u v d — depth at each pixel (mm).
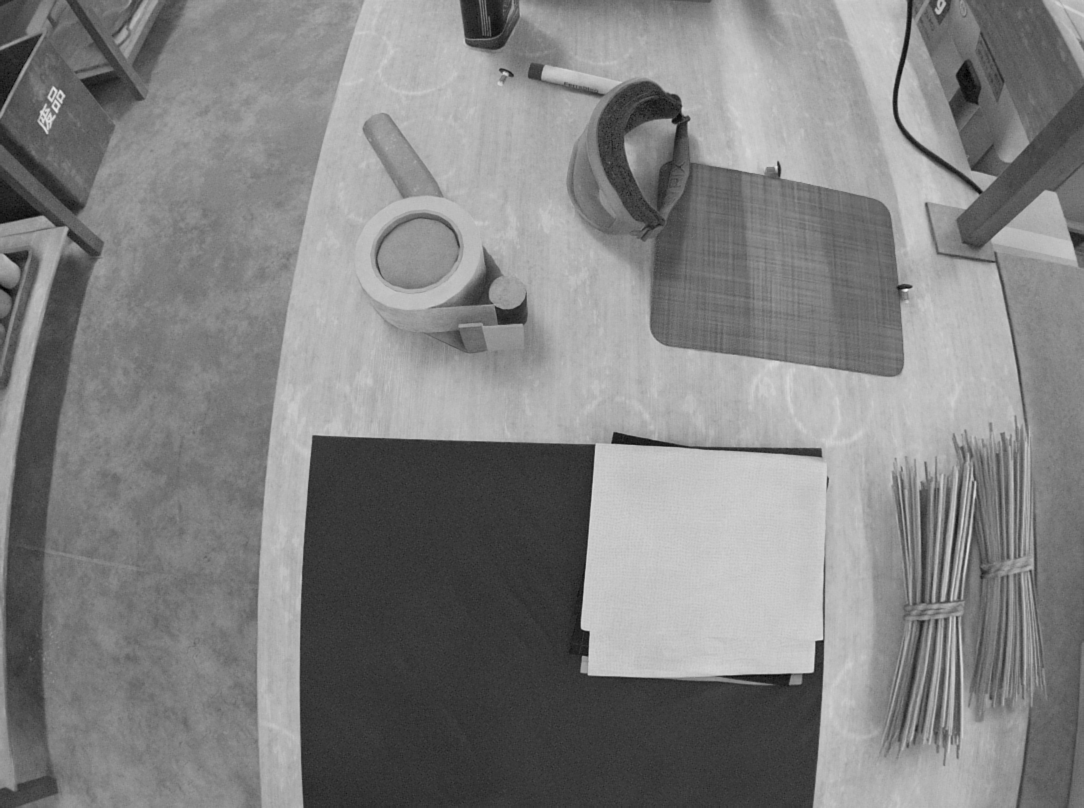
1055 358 579
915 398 543
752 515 502
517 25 643
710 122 613
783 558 494
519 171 593
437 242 523
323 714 469
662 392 541
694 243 574
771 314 558
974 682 462
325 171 593
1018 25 423
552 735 470
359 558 502
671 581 489
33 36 1101
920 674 446
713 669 476
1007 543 472
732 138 609
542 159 597
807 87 632
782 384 544
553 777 460
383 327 552
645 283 565
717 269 568
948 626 450
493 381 541
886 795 452
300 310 556
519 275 566
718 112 617
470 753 464
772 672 474
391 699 474
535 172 593
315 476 518
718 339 552
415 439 527
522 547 507
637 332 554
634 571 494
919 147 612
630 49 637
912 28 673
